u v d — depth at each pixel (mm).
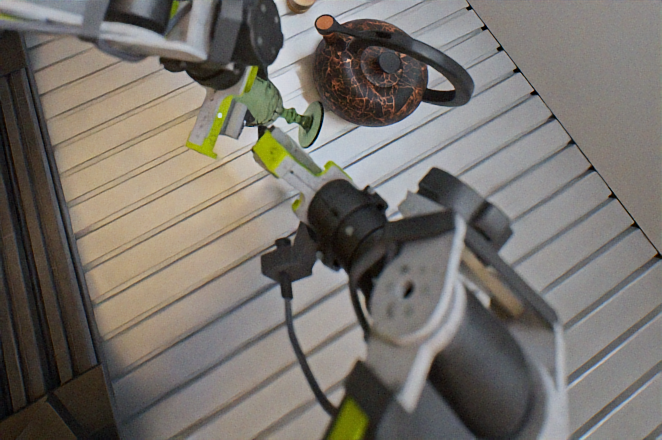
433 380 160
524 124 564
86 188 515
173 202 511
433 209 224
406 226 218
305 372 240
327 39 489
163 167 528
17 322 429
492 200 522
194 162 531
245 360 446
